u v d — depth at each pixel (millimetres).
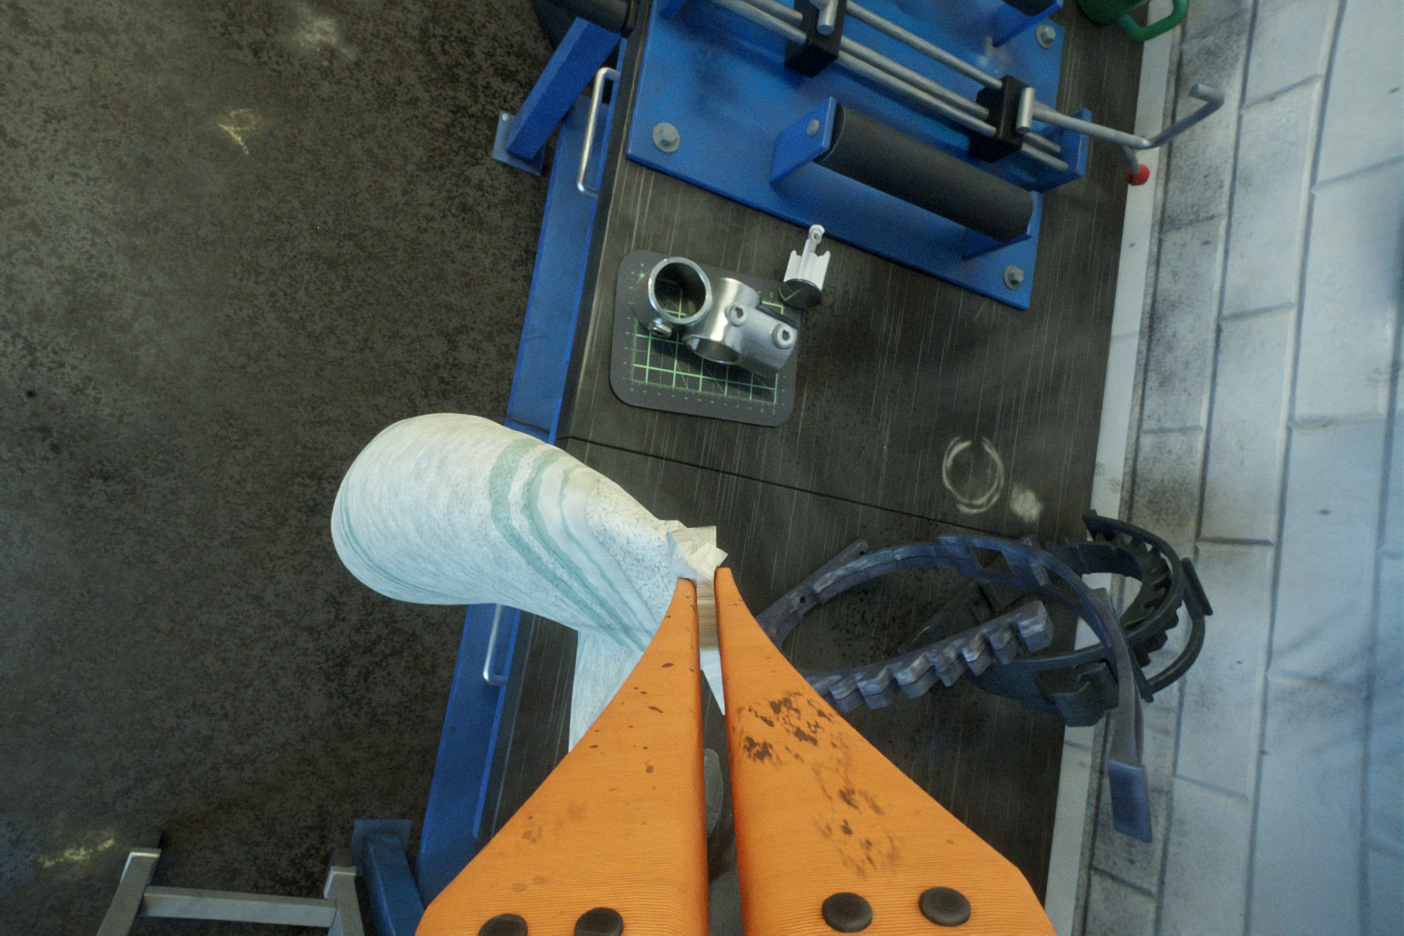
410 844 1433
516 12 1546
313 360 1385
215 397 1324
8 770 1204
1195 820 772
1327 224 771
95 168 1263
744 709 116
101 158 1266
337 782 1386
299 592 1368
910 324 827
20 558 1213
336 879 1284
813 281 745
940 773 829
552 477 242
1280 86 838
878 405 808
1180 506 844
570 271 1368
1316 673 708
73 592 1239
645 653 139
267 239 1360
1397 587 671
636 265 698
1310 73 816
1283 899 700
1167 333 894
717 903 660
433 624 1456
